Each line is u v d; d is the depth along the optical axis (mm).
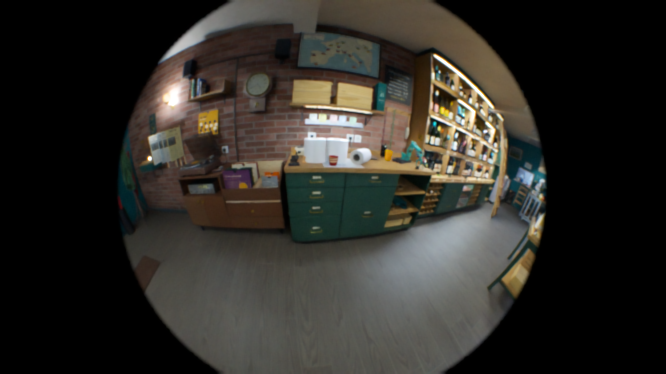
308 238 1425
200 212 1204
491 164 2159
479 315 501
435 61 1076
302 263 1263
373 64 1238
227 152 1398
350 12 674
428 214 1982
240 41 820
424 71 1168
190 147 1232
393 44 1112
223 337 456
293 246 1452
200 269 904
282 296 919
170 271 704
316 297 953
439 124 1723
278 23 807
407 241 1585
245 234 1501
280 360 440
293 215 1264
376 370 392
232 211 1287
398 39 996
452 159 1923
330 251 1436
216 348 351
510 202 2586
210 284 814
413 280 1074
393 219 1651
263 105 1233
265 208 1347
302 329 689
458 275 1006
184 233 1228
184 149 1212
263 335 585
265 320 698
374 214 1444
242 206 1287
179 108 952
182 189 1066
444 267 1150
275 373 340
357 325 738
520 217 1854
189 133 1151
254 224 1408
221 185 1167
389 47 1135
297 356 491
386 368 393
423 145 1503
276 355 468
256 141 1447
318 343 601
